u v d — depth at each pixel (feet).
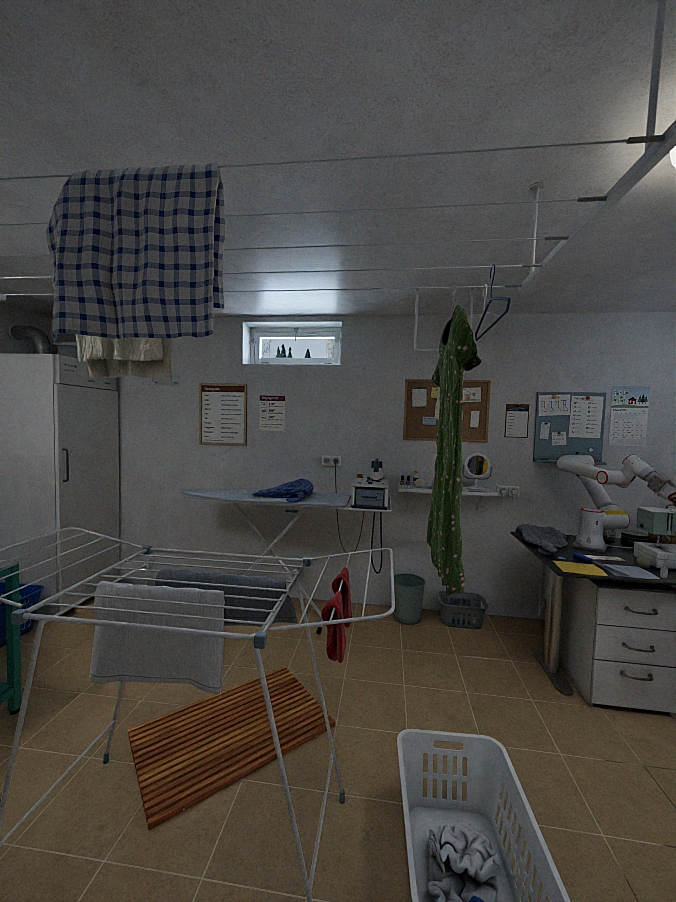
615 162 3.903
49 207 5.022
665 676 6.277
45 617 3.281
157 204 2.595
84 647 7.800
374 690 6.748
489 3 2.480
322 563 10.047
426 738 4.739
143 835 4.332
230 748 5.390
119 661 3.871
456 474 4.055
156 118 3.486
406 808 3.814
